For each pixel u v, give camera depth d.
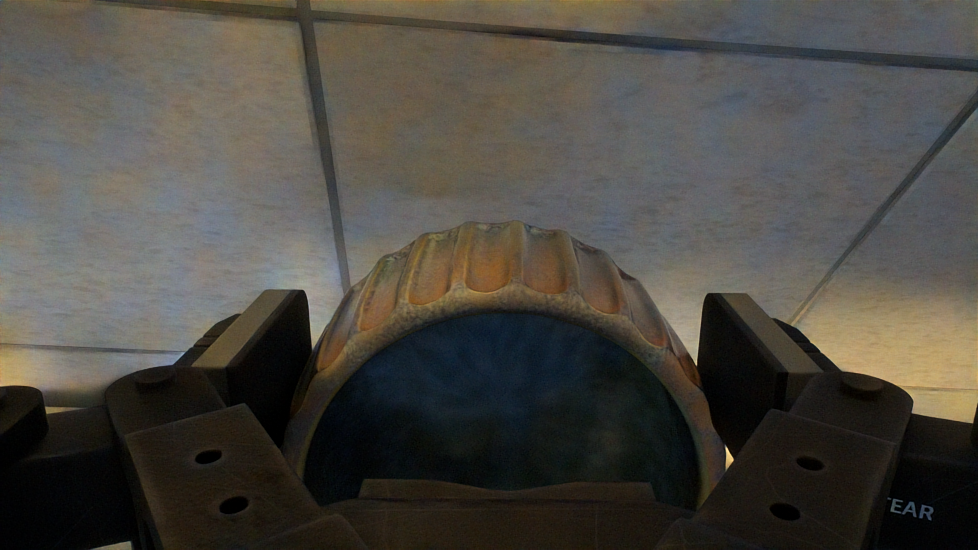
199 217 0.264
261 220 0.265
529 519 0.069
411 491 0.075
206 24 0.196
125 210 0.261
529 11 0.192
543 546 0.065
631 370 0.151
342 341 0.118
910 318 0.318
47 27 0.198
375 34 0.198
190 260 0.286
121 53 0.204
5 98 0.218
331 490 0.140
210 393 0.091
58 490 0.088
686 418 0.113
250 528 0.058
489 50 0.202
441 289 0.114
